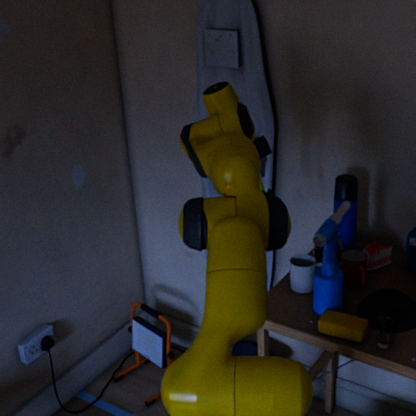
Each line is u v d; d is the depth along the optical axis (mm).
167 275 2935
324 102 2170
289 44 2162
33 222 2408
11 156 2266
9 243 2334
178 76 2472
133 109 2667
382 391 2496
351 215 2104
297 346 2655
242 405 1069
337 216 1804
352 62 2062
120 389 2787
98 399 2737
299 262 2022
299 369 1091
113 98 2632
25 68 2241
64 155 2471
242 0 2121
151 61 2518
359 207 2247
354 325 1756
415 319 1811
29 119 2299
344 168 2222
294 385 1071
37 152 2359
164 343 2666
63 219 2533
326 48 2094
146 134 2679
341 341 1770
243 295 1120
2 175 2250
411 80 1978
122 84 2648
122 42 2564
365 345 1749
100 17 2485
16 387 2500
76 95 2462
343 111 2144
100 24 2493
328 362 2493
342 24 2033
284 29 2151
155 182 2755
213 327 1113
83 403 2721
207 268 1173
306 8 2080
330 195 2294
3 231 2301
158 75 2525
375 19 1969
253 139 1727
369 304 1843
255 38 2156
